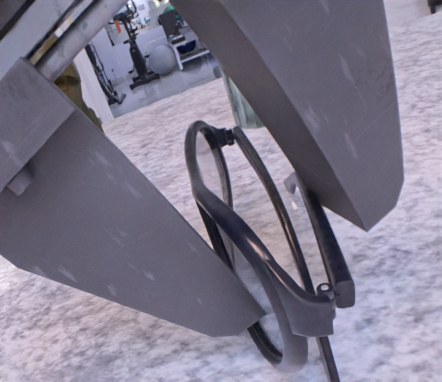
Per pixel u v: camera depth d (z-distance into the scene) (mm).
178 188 243
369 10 62
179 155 291
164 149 318
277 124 88
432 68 230
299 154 91
